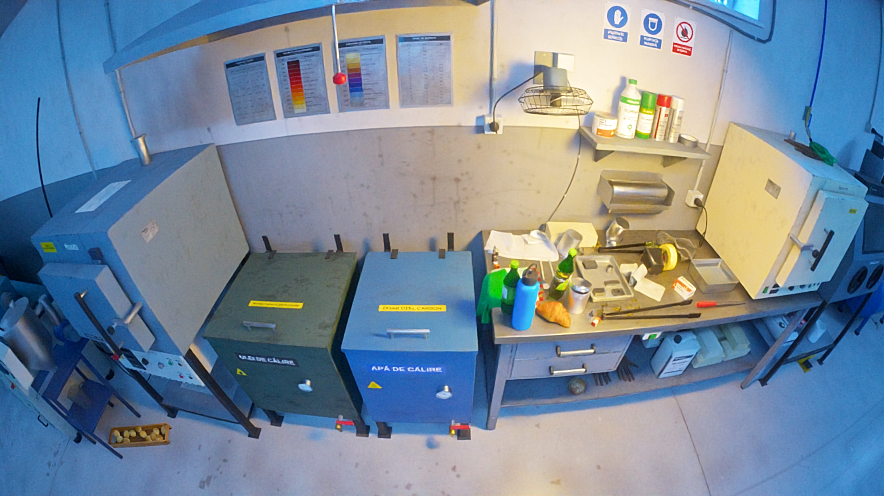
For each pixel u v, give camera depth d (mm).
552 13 1138
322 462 1540
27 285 1280
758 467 1252
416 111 1392
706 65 1191
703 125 1364
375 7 1127
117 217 843
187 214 1210
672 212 1660
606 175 1547
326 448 1609
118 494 1096
